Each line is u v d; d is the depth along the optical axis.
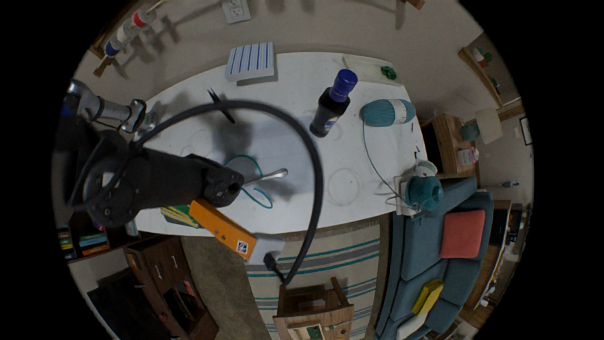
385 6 0.148
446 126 0.593
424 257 0.673
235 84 0.384
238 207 0.360
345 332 0.593
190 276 1.049
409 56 0.343
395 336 0.592
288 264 1.075
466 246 0.436
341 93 0.190
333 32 0.310
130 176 0.059
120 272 0.403
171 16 0.111
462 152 0.518
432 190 0.237
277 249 0.148
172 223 0.353
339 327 0.624
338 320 0.631
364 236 1.094
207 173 0.176
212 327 0.877
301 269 1.073
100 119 0.244
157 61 0.242
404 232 0.817
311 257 1.081
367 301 1.042
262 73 0.311
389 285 0.895
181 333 0.476
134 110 0.241
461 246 0.479
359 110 0.381
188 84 0.386
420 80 0.483
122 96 0.263
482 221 0.354
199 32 0.222
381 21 0.218
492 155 0.710
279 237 0.156
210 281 1.053
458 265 0.505
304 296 0.929
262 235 0.142
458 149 0.569
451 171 0.615
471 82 0.263
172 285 0.720
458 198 0.526
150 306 0.488
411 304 0.623
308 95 0.382
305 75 0.388
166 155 0.113
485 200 0.377
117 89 0.208
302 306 0.912
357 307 1.037
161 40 0.172
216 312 1.020
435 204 0.234
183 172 0.130
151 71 0.265
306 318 0.634
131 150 0.057
